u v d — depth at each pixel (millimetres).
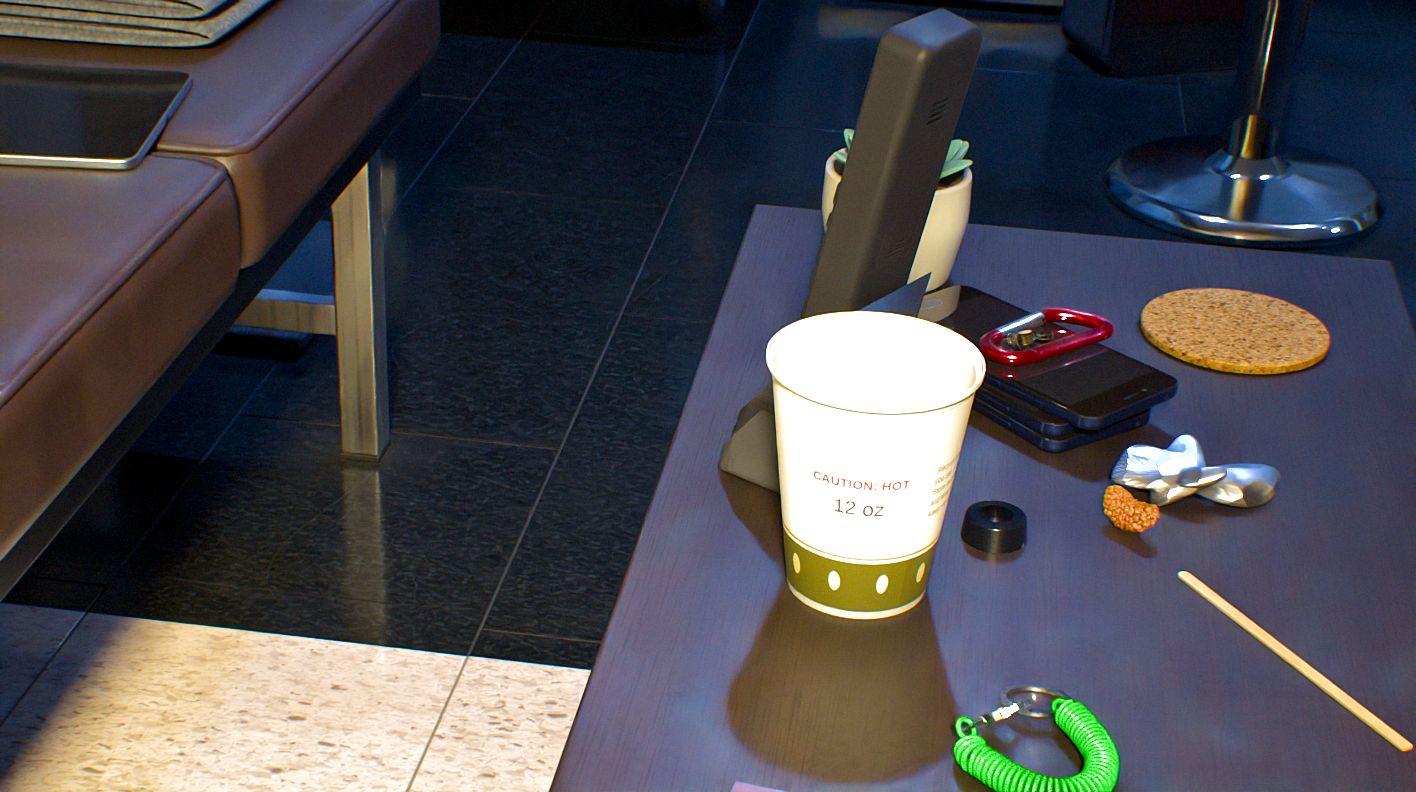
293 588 1738
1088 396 1048
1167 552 967
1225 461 1046
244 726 1571
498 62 2945
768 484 1000
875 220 935
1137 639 902
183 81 1454
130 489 1870
